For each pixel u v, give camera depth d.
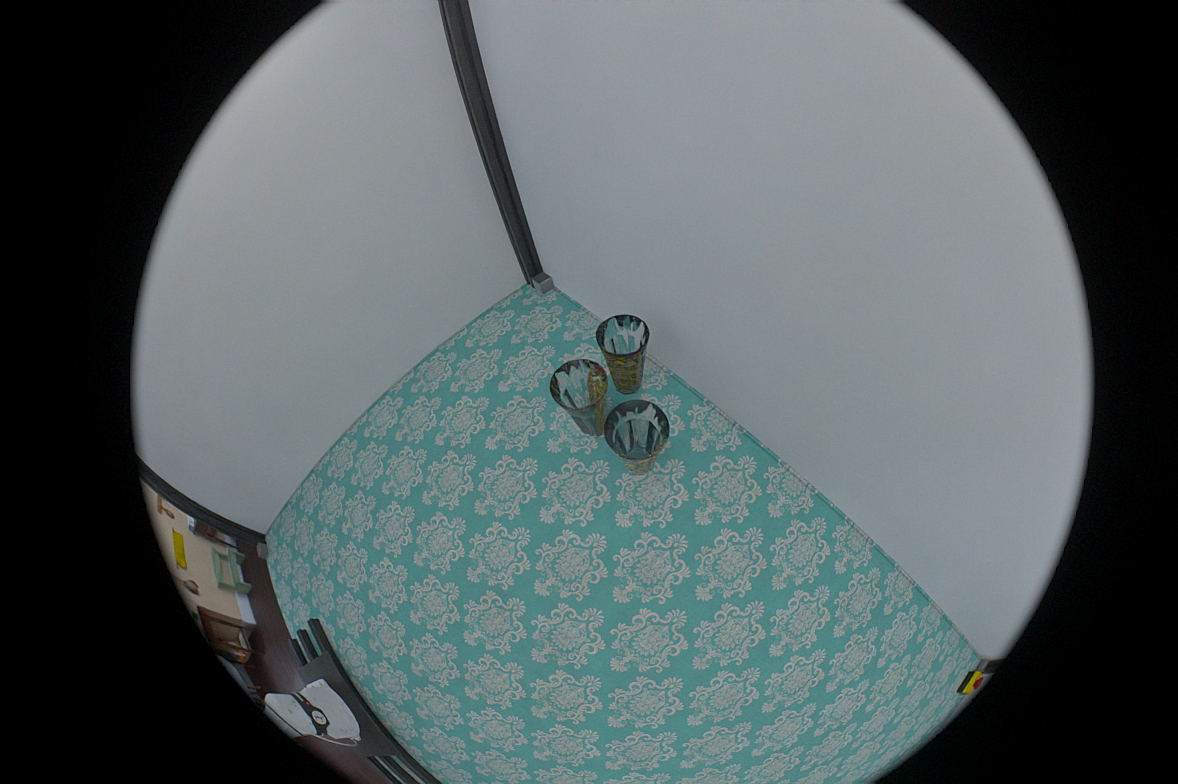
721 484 0.447
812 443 0.366
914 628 0.208
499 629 0.345
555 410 0.546
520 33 0.188
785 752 0.138
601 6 0.120
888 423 0.235
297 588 0.326
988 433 0.114
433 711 0.229
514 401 0.565
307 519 0.437
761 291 0.289
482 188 0.498
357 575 0.378
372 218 0.373
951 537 0.179
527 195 0.511
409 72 0.216
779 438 0.425
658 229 0.342
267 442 0.369
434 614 0.353
